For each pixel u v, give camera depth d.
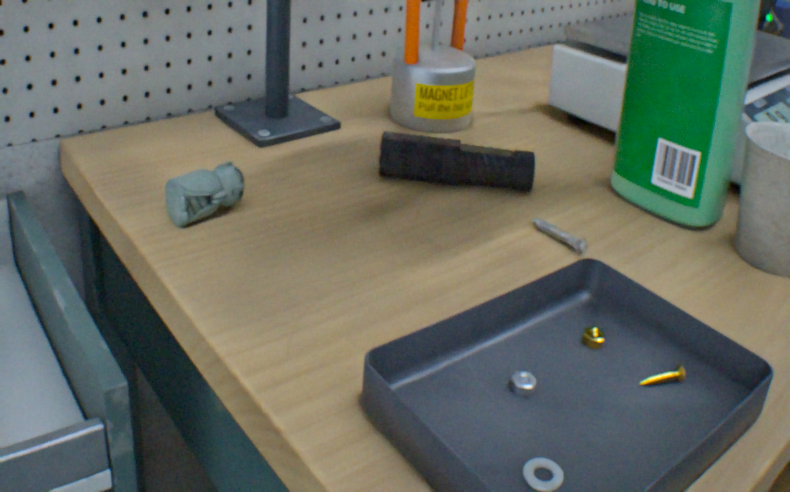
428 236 0.564
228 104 0.819
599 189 0.648
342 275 0.509
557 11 1.126
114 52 0.726
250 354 0.425
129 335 0.654
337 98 0.853
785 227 0.493
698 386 0.389
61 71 0.698
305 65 0.867
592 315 0.460
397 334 0.448
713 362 0.396
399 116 0.781
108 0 0.710
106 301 0.708
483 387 0.396
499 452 0.350
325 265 0.520
